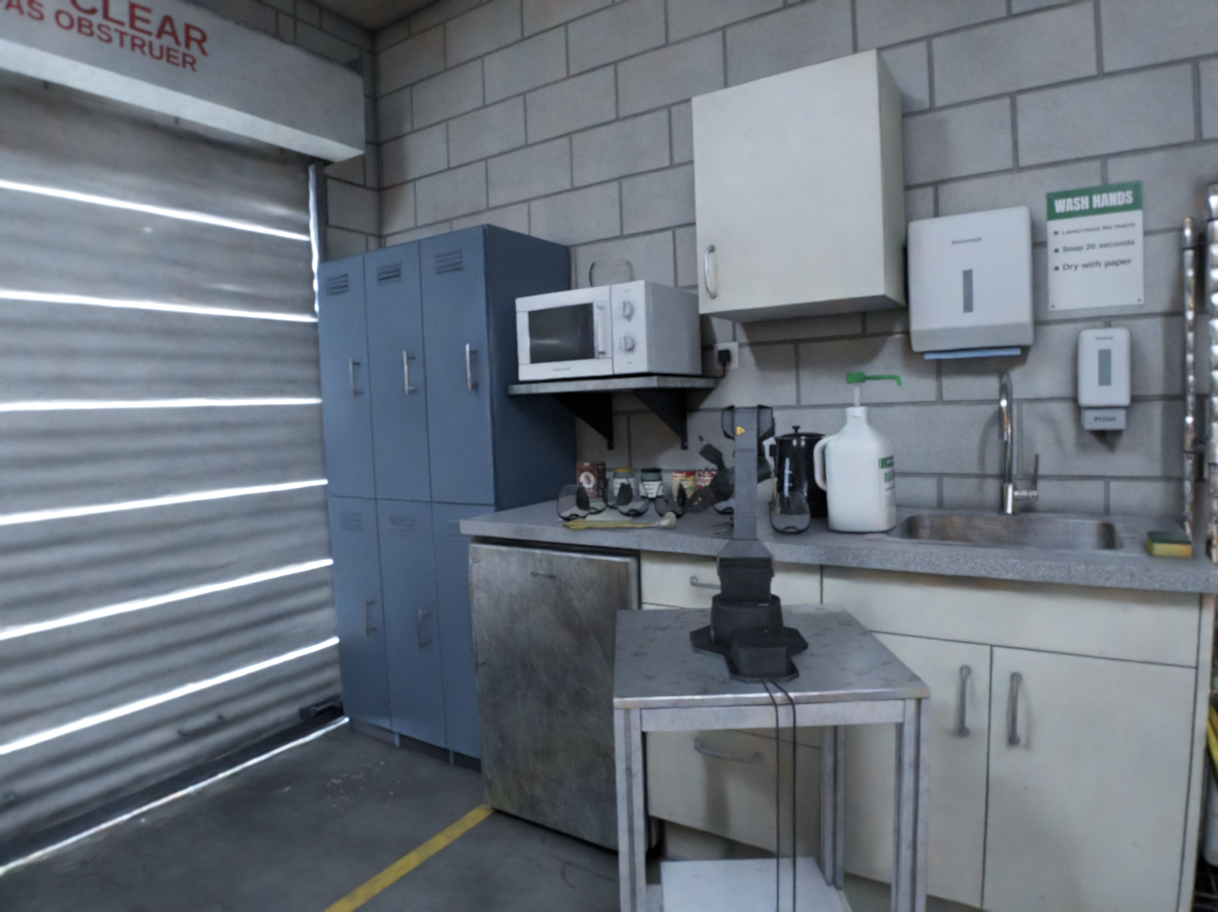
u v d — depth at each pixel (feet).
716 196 6.364
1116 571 4.049
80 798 6.697
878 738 5.001
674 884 4.675
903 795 3.529
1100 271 5.648
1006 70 5.887
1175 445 5.465
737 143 6.219
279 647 8.640
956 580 4.653
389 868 6.202
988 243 5.714
